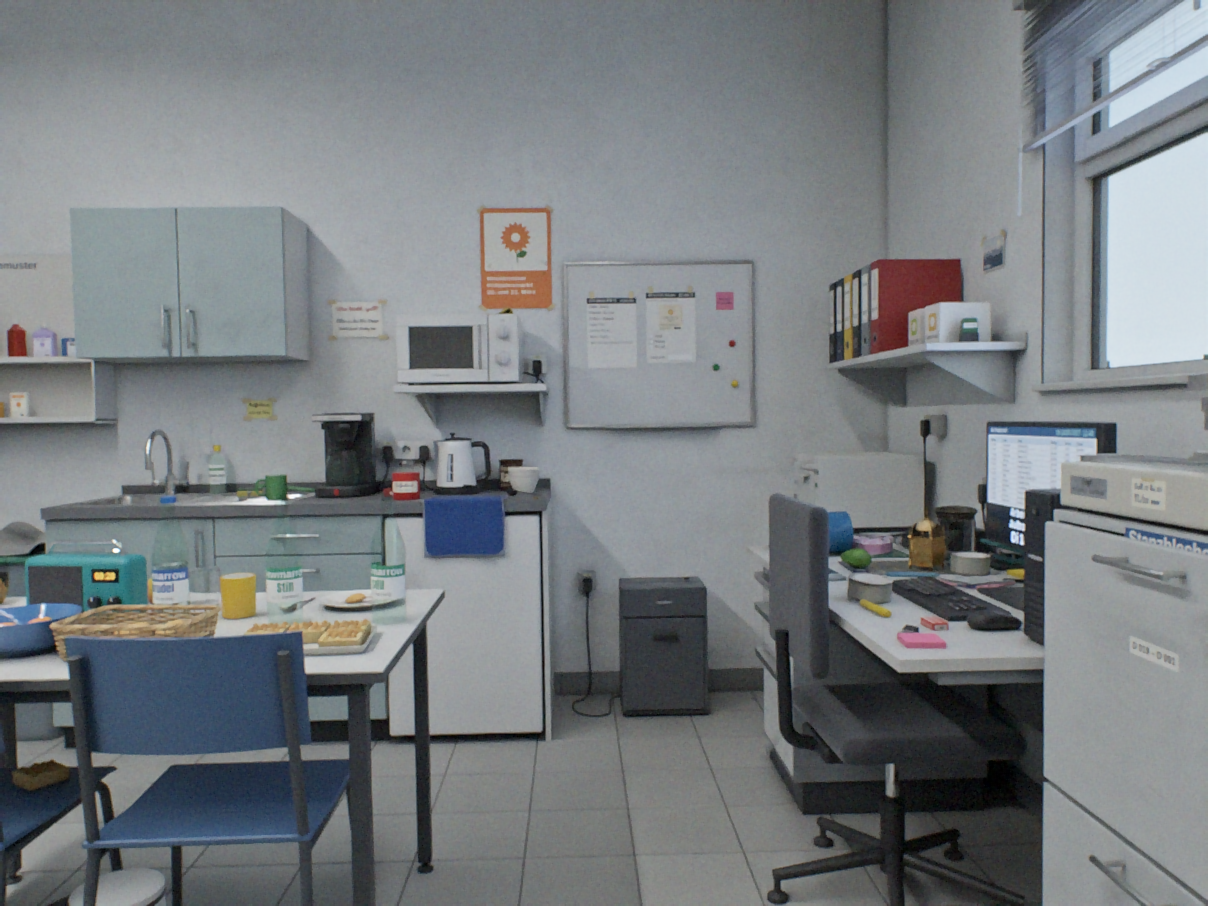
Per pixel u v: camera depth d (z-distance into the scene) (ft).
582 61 12.582
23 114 12.402
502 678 10.995
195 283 11.495
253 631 6.097
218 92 12.462
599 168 12.653
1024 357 8.961
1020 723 9.159
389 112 12.539
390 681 10.961
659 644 11.911
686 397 12.773
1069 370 8.651
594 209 12.676
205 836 5.346
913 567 8.778
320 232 12.584
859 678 8.876
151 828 5.490
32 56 12.371
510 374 11.459
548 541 11.368
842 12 12.653
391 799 9.477
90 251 11.441
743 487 12.908
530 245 12.660
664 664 11.925
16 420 11.991
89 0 12.360
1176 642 4.140
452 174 12.600
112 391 12.474
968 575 8.361
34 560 6.827
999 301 9.466
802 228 12.770
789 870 7.373
